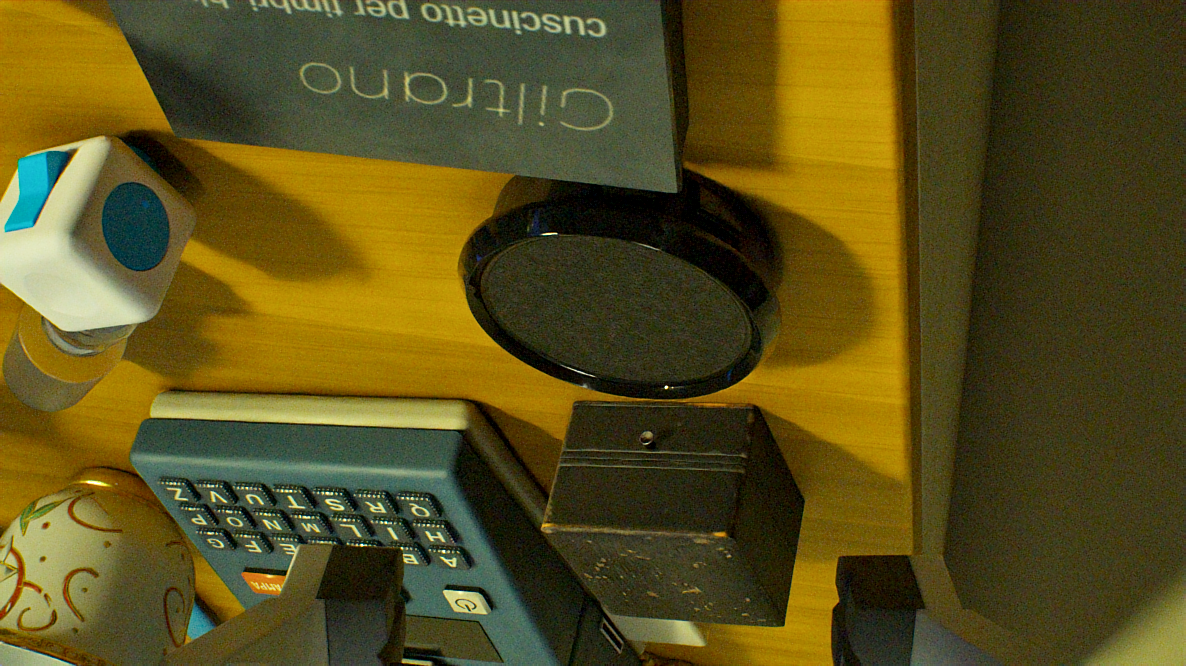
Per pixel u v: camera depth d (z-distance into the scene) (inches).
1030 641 27.57
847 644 8.35
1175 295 30.86
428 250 14.23
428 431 16.44
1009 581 28.26
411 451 16.36
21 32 12.62
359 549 8.45
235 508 17.69
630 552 15.32
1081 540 28.43
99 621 19.12
